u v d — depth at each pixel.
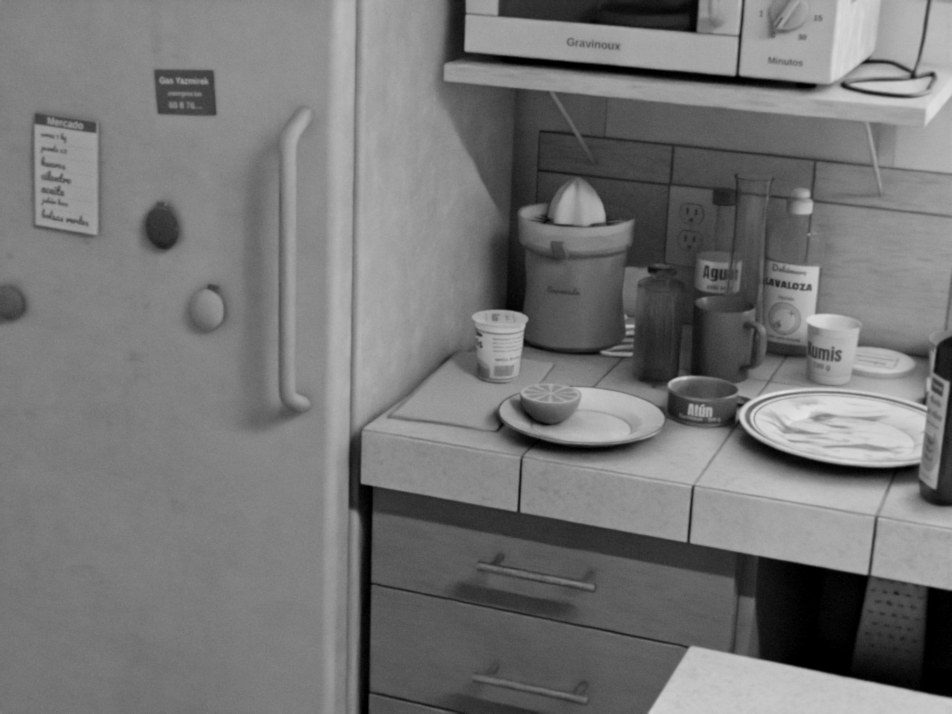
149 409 2.085
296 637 2.099
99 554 2.173
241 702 2.157
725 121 2.392
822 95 1.974
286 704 2.133
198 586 2.131
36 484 2.179
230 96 1.928
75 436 2.136
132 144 1.991
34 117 2.029
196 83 1.937
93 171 2.012
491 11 2.077
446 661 2.107
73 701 2.257
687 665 1.800
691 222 2.432
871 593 2.371
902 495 1.884
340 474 2.035
